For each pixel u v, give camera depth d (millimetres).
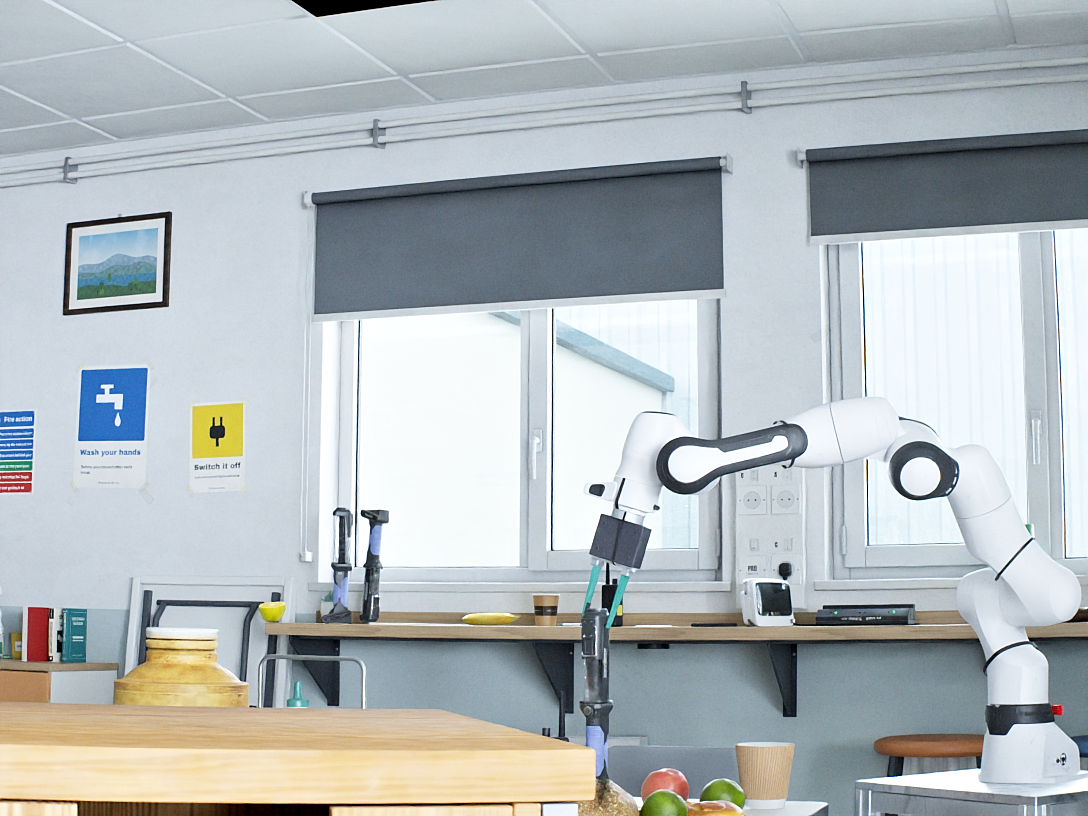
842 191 4948
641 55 5011
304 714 1460
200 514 5650
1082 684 4532
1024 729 2931
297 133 5633
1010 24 4650
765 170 5078
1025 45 4800
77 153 6041
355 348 5665
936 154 4855
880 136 4957
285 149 5642
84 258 5958
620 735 5015
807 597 4862
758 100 5052
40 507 5899
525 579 5325
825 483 4908
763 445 2931
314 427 5532
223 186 5786
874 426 2936
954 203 4817
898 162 4895
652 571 5175
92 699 5544
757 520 4898
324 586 5421
